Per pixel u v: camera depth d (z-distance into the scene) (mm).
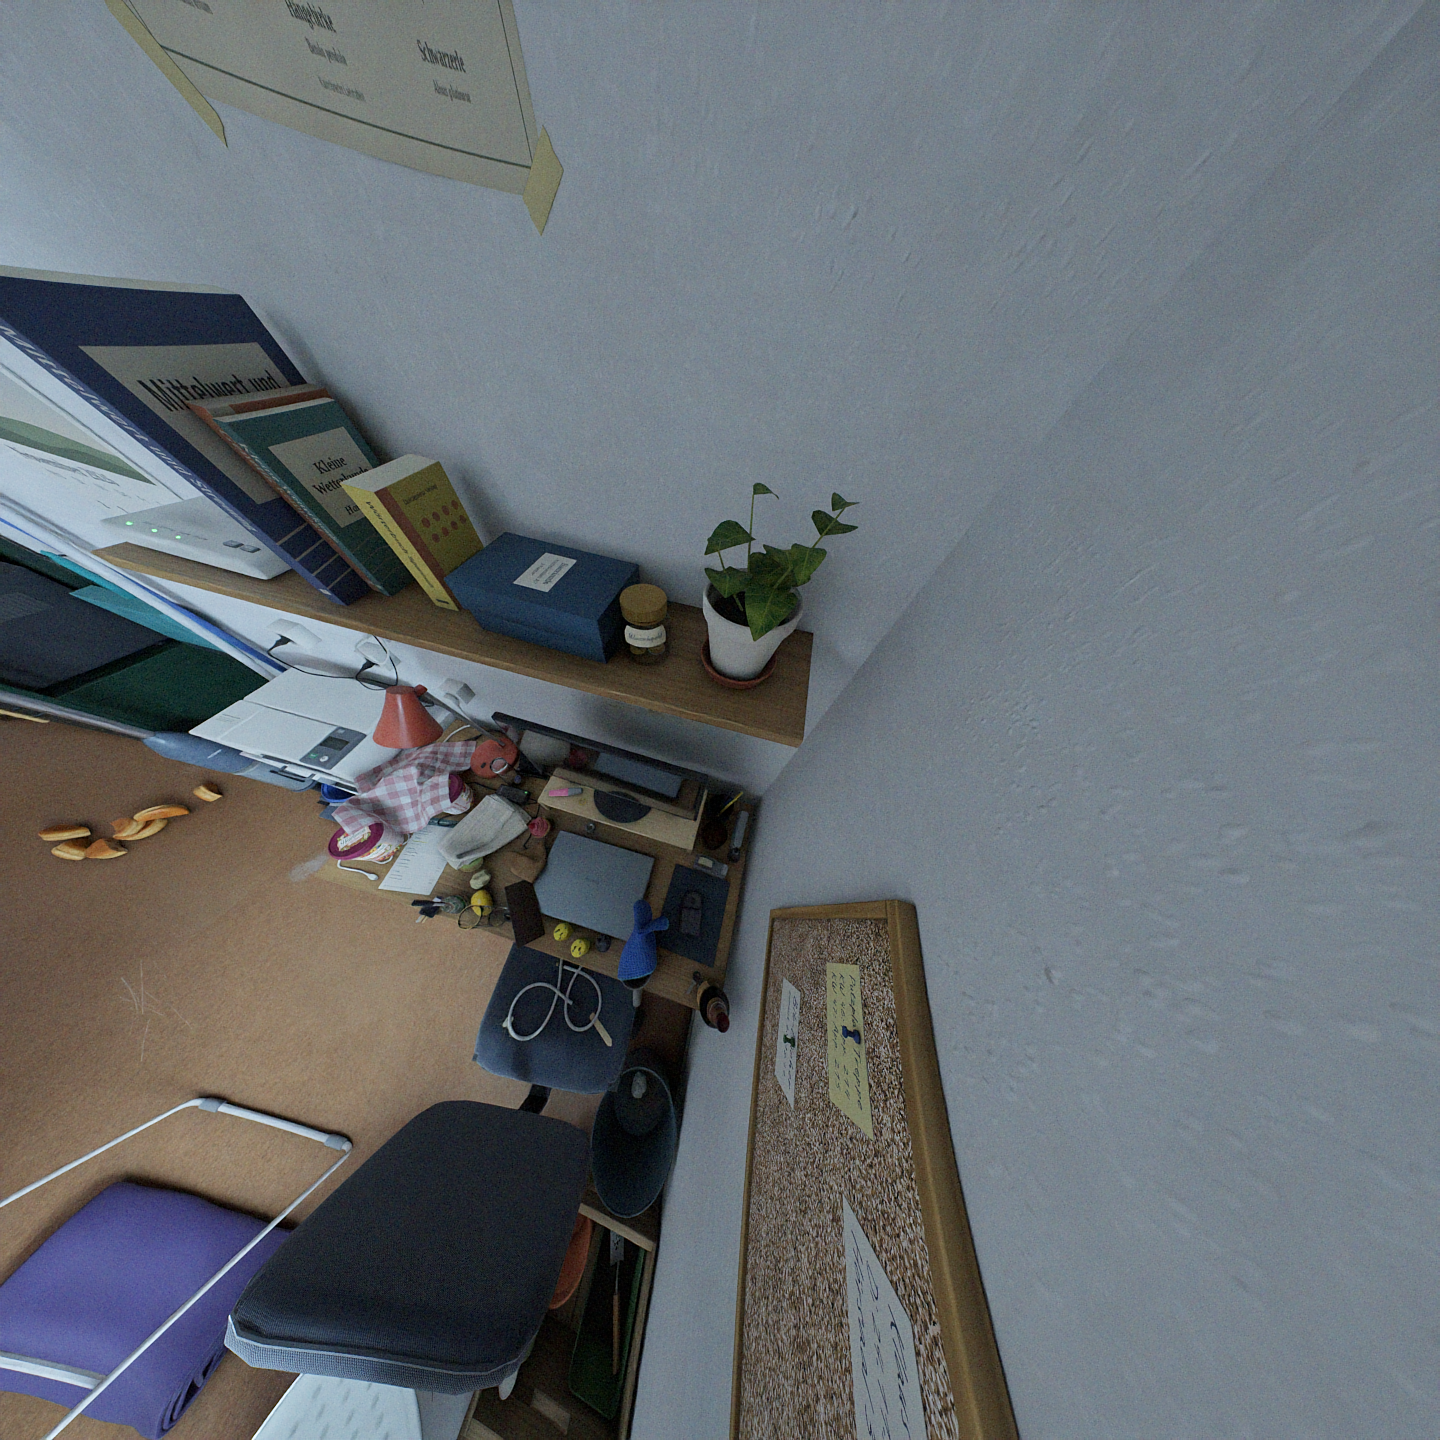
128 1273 1056
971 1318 183
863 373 286
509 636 466
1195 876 142
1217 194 221
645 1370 842
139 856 1611
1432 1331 107
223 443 367
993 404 284
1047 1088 171
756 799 1148
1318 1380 118
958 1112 209
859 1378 240
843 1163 279
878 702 439
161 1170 1165
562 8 228
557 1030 948
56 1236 1083
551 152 257
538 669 436
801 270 258
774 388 306
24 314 296
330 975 1385
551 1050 927
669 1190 996
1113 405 242
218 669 1363
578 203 267
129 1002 1357
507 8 233
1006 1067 188
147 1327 1013
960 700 288
